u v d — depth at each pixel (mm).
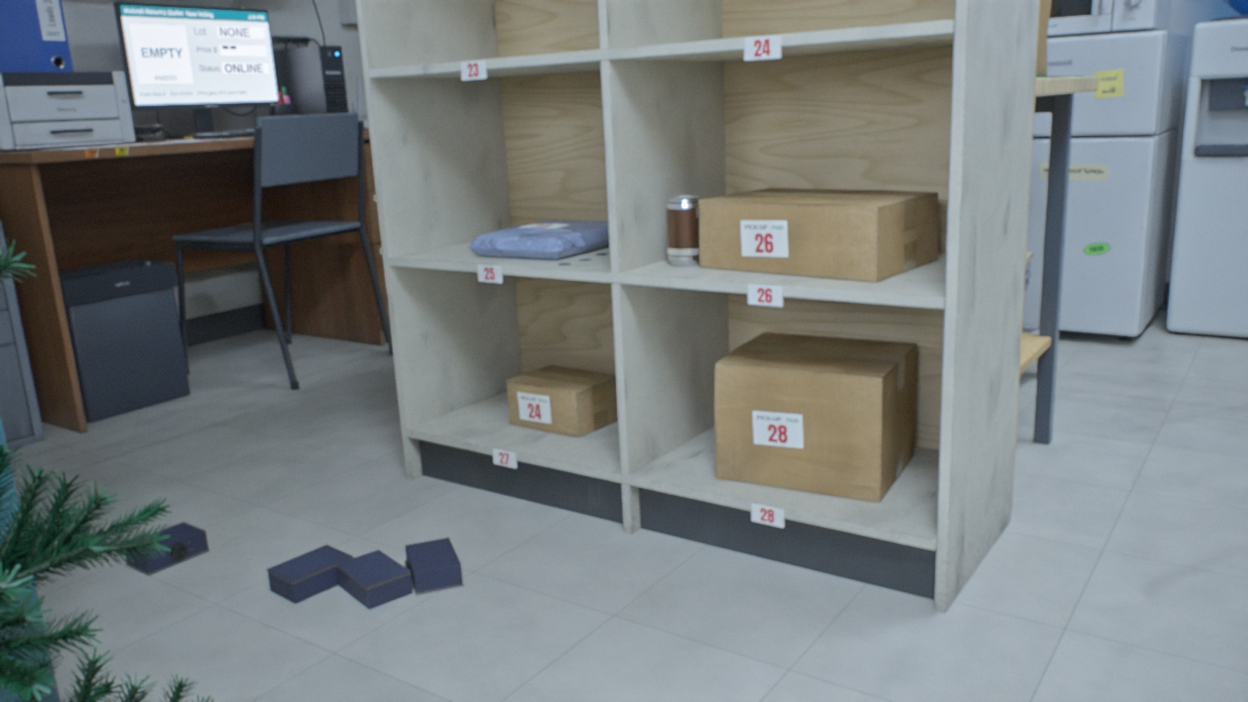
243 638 1555
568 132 2218
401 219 2089
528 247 1922
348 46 4044
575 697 1359
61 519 899
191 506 2100
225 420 2692
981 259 1493
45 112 2620
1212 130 3017
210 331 3660
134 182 3290
